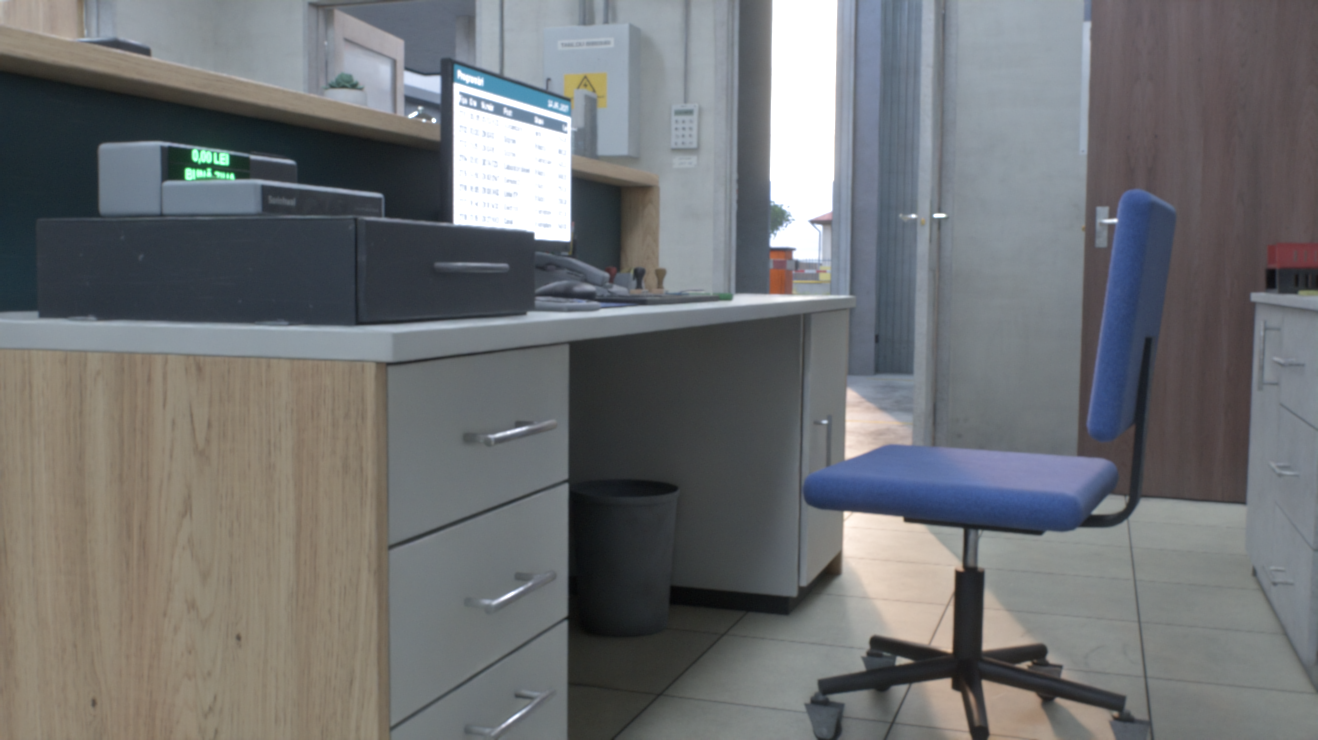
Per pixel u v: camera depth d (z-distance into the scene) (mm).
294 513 1247
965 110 5172
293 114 2016
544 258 2826
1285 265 3219
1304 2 4446
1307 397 2577
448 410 1346
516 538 1516
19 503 1362
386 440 1230
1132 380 2007
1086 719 2368
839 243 10444
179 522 1293
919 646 2387
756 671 2646
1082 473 2171
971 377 5237
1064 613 3119
